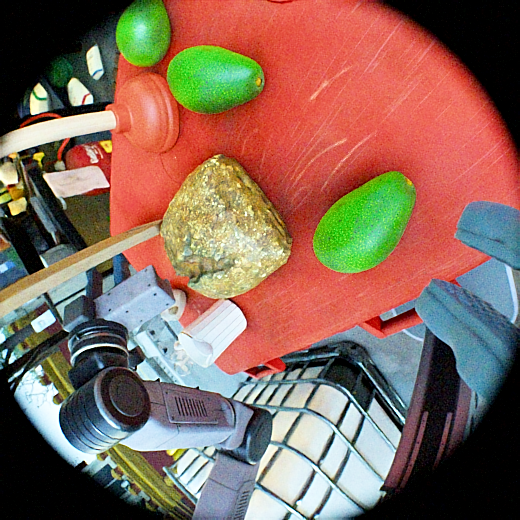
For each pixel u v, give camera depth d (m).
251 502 0.893
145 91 0.256
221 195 0.226
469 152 0.144
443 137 0.150
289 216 0.258
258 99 0.218
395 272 0.215
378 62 0.151
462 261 0.177
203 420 0.303
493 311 0.061
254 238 0.228
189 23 0.218
